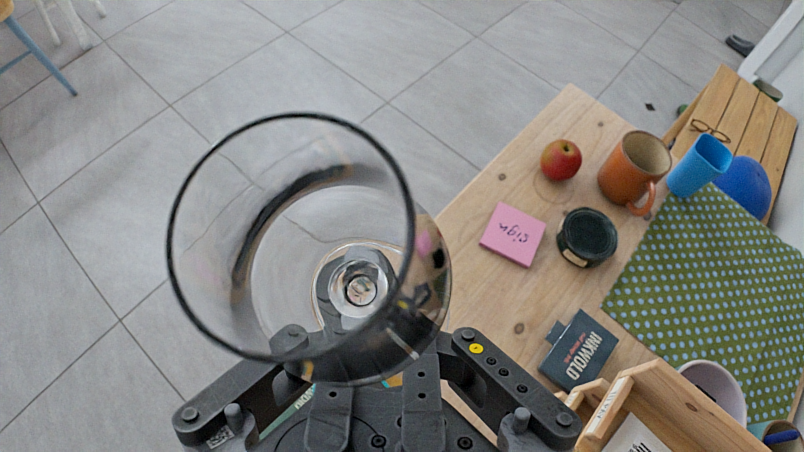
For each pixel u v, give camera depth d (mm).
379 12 1956
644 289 605
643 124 1799
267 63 1740
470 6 2047
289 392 161
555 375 519
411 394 132
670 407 322
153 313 1235
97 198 1386
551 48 1962
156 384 1144
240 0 1924
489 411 152
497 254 610
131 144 1499
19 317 1170
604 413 321
